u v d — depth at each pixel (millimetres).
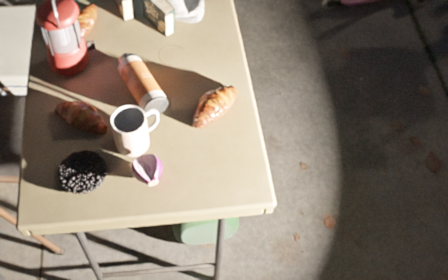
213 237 1867
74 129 1343
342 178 2095
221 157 1299
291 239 1955
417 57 2452
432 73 2399
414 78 2380
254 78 2370
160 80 1429
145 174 1218
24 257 1908
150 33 1524
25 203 1228
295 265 1899
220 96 1337
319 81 2363
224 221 1428
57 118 1361
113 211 1220
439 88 2350
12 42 2041
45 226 1201
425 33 2542
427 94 2326
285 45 2480
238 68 1453
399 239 1950
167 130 1342
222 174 1274
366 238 1955
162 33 1524
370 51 2467
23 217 1208
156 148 1313
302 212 2014
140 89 1332
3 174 1573
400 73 2396
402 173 2107
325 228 1978
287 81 2362
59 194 1242
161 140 1325
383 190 2065
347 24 2563
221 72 1445
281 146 2176
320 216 2005
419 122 2245
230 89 1376
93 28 1536
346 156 2151
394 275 1873
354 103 2298
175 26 1540
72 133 1336
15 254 1914
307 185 2078
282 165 2127
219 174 1274
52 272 1879
